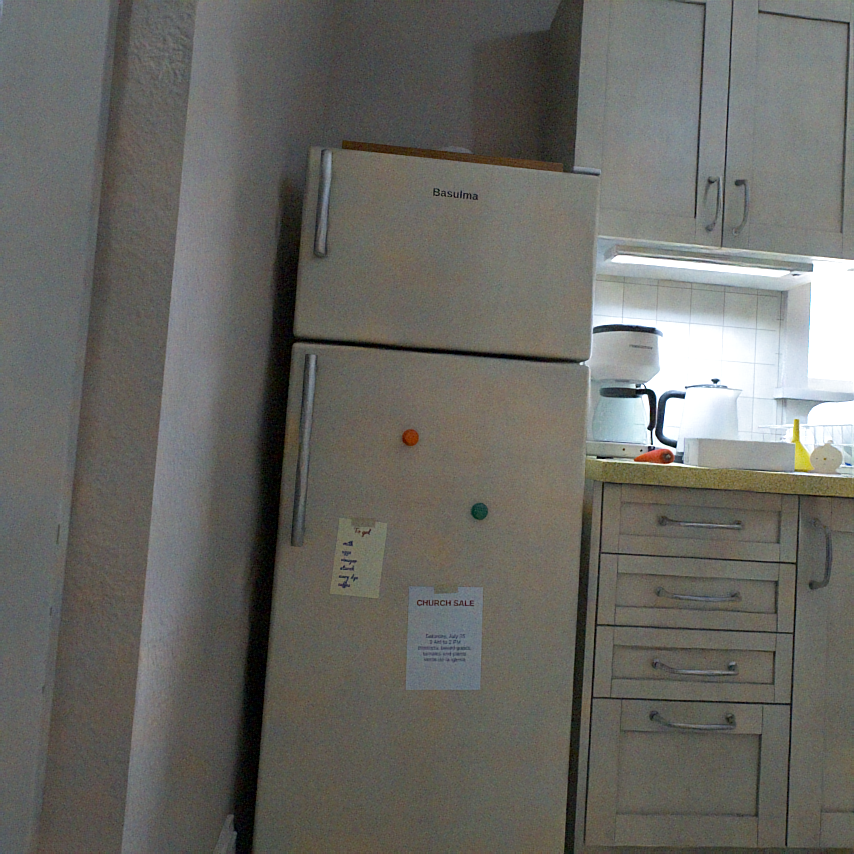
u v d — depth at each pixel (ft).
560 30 5.617
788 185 5.094
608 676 3.897
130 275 1.933
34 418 1.828
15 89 1.864
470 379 3.725
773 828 3.947
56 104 1.872
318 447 3.629
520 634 3.685
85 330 1.894
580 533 3.752
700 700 3.971
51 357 1.839
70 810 1.851
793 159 5.108
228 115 2.455
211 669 2.844
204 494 2.505
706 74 5.045
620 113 4.994
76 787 1.855
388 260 3.713
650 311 5.993
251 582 3.705
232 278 2.710
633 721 3.899
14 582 1.803
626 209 4.963
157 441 1.919
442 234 3.749
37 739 1.792
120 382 1.917
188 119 1.986
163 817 2.263
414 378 3.696
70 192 1.865
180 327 2.056
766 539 4.054
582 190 3.838
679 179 5.013
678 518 4.008
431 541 3.663
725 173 5.025
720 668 3.989
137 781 1.956
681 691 3.934
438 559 3.662
